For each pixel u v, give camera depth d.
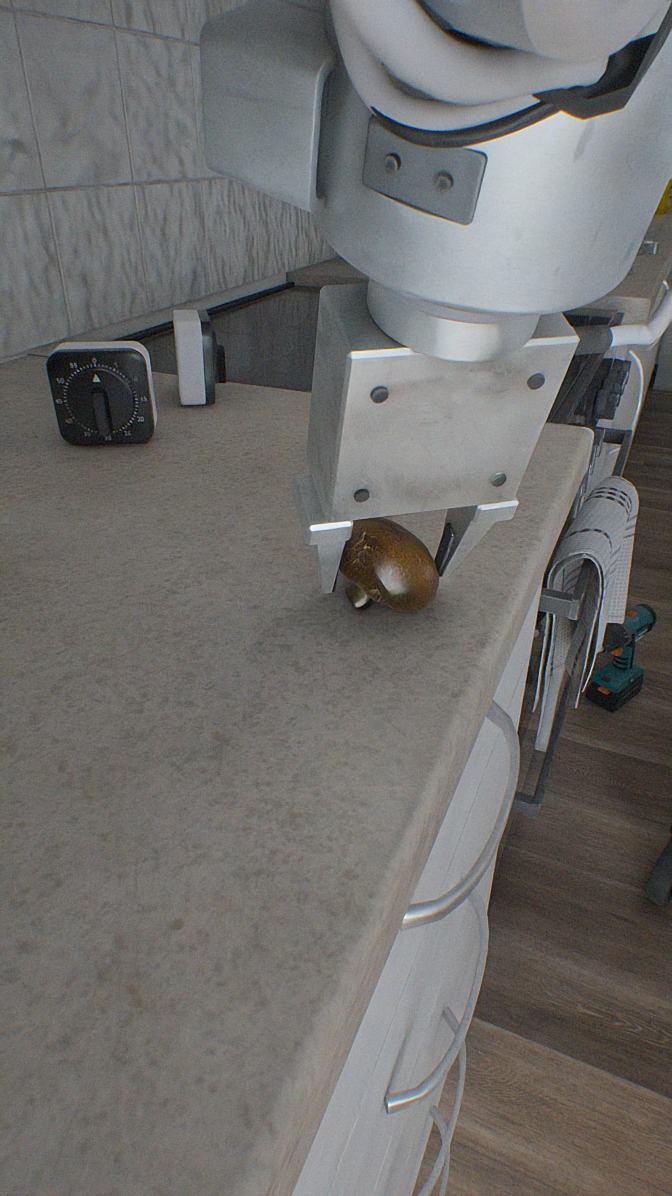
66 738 0.293
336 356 0.246
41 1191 0.167
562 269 0.191
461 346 0.230
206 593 0.386
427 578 0.348
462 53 0.098
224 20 0.182
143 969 0.212
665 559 2.315
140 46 0.868
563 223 0.180
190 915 0.226
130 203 0.907
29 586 0.391
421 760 0.283
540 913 1.255
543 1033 1.087
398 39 0.087
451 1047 0.478
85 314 0.876
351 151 0.186
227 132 0.196
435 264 0.190
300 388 0.755
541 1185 0.930
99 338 0.917
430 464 0.282
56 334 0.842
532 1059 1.057
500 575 0.403
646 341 0.281
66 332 0.855
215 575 0.402
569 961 1.182
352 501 0.288
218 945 0.218
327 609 0.373
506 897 1.281
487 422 0.271
